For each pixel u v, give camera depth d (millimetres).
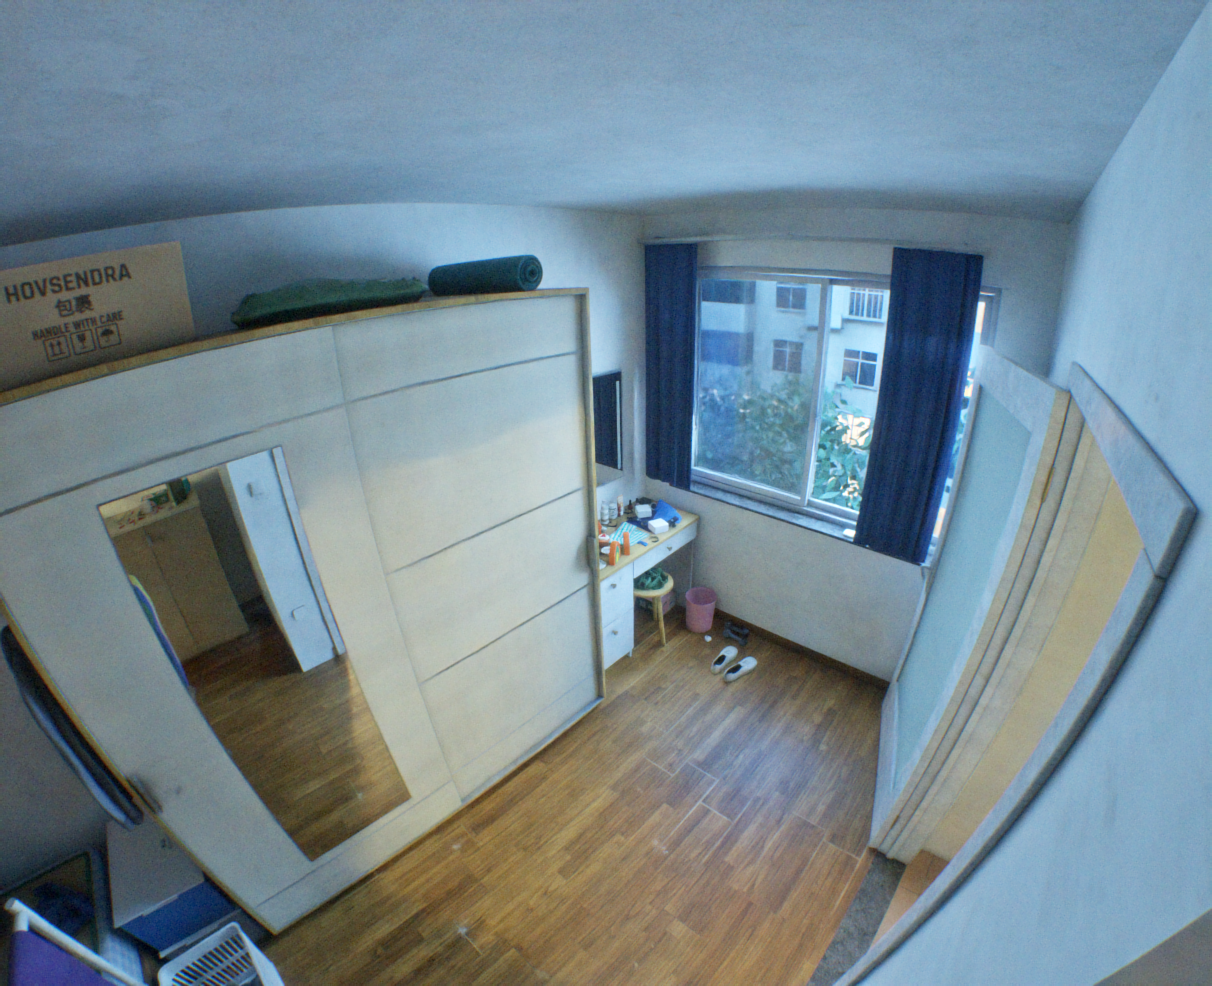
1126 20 297
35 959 389
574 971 1464
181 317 985
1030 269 1618
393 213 1750
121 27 296
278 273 1503
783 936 1546
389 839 1784
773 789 2206
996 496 1433
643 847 1967
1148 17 279
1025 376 1225
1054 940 214
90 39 292
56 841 1154
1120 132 566
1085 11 309
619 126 998
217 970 1162
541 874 1845
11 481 694
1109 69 398
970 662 1356
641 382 3205
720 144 1140
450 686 1893
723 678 2941
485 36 527
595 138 1095
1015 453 1299
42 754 1124
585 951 1539
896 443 2175
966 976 306
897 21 438
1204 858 129
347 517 1390
